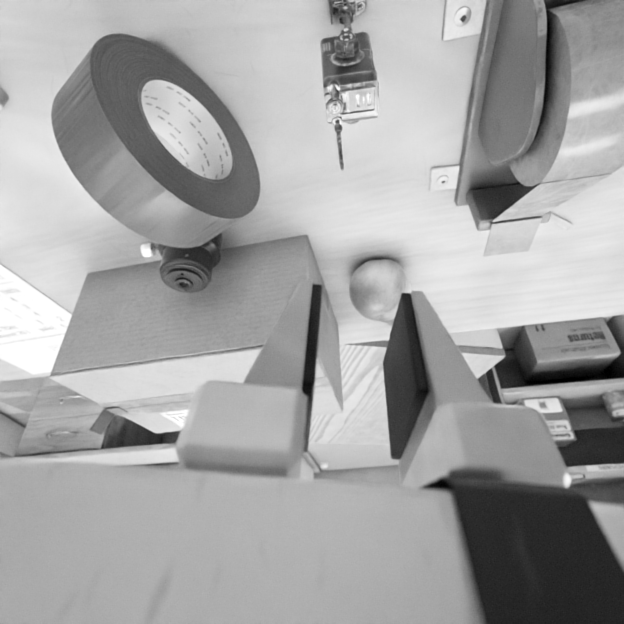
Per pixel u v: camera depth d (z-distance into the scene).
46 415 1.898
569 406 2.172
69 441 1.809
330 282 0.568
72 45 0.307
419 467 0.061
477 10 0.295
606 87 0.231
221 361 0.430
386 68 0.329
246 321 0.433
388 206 0.455
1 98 0.329
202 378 0.464
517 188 0.414
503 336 2.313
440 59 0.325
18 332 0.637
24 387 2.845
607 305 0.650
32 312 0.593
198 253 0.410
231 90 0.339
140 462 1.868
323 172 0.413
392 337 0.085
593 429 2.137
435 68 0.331
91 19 0.294
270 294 0.447
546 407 2.000
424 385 0.063
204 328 0.439
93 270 0.524
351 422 1.332
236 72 0.327
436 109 0.360
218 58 0.317
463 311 0.647
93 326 0.473
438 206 0.458
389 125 0.372
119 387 0.475
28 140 0.369
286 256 0.473
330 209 0.455
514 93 0.281
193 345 0.430
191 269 0.404
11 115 0.350
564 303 0.640
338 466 2.150
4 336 0.645
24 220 0.449
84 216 0.447
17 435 3.402
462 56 0.324
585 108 0.235
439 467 0.052
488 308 0.643
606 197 0.457
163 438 2.282
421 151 0.396
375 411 1.252
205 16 0.294
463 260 0.540
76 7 0.288
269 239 0.491
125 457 1.784
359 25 0.302
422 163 0.408
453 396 0.060
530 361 2.164
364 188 0.432
